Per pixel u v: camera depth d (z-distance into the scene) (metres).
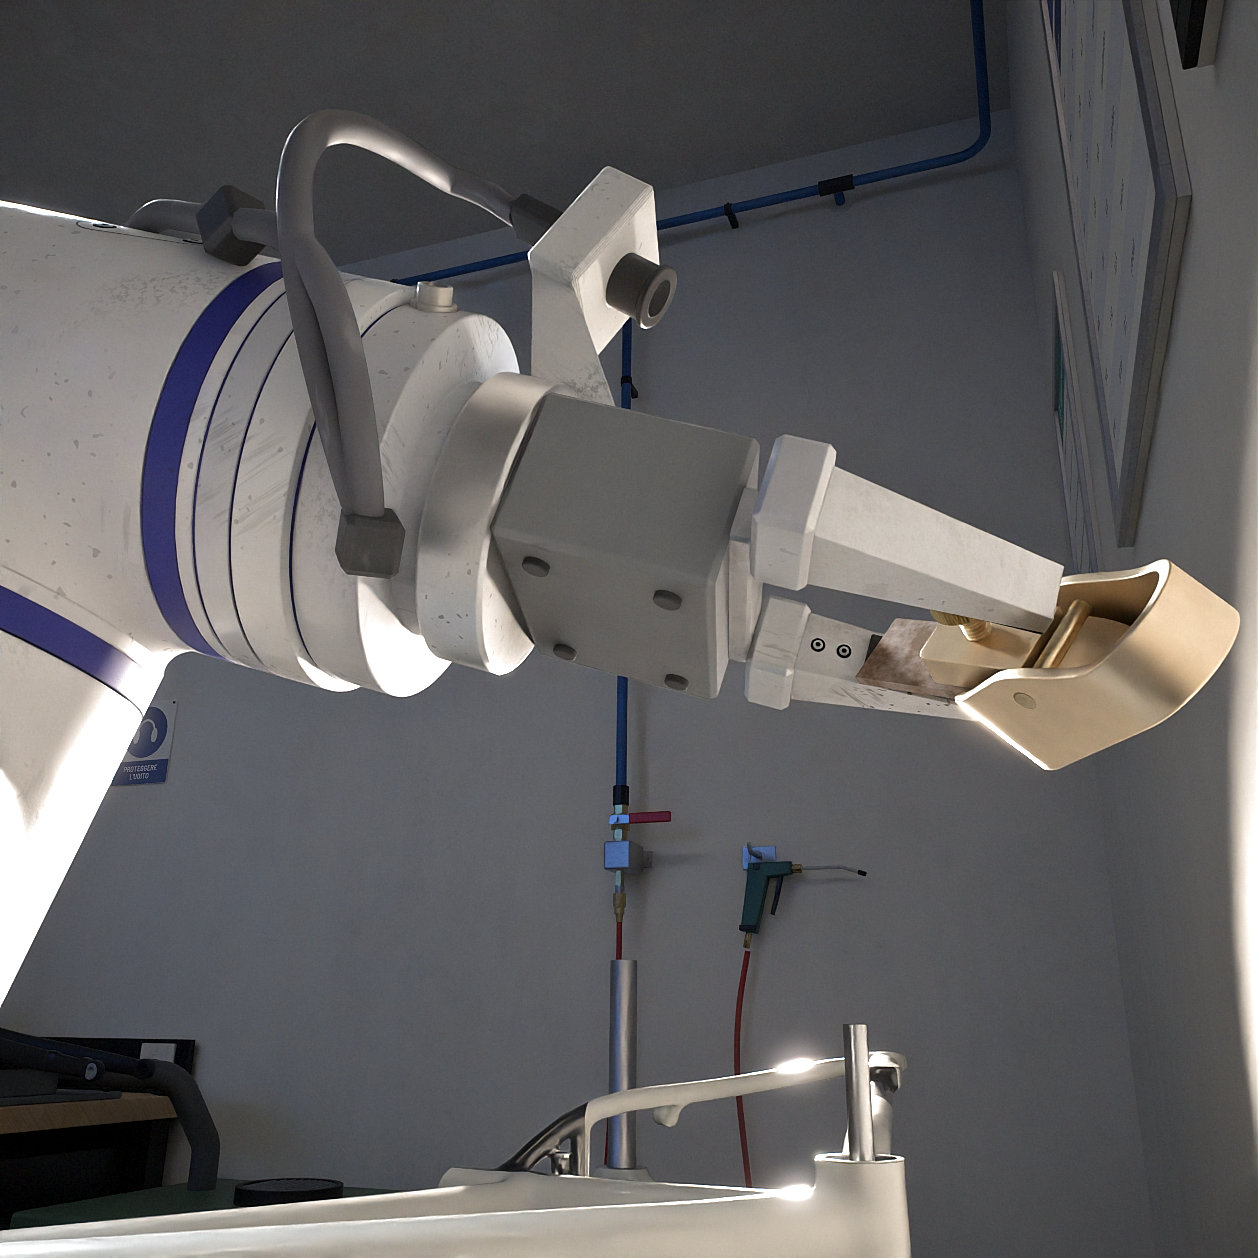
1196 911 0.830
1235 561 0.560
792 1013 1.882
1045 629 0.224
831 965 1.885
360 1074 2.105
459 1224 0.456
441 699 2.303
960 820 1.889
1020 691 0.226
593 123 2.344
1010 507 2.029
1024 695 0.226
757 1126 1.844
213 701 2.499
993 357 2.132
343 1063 2.124
